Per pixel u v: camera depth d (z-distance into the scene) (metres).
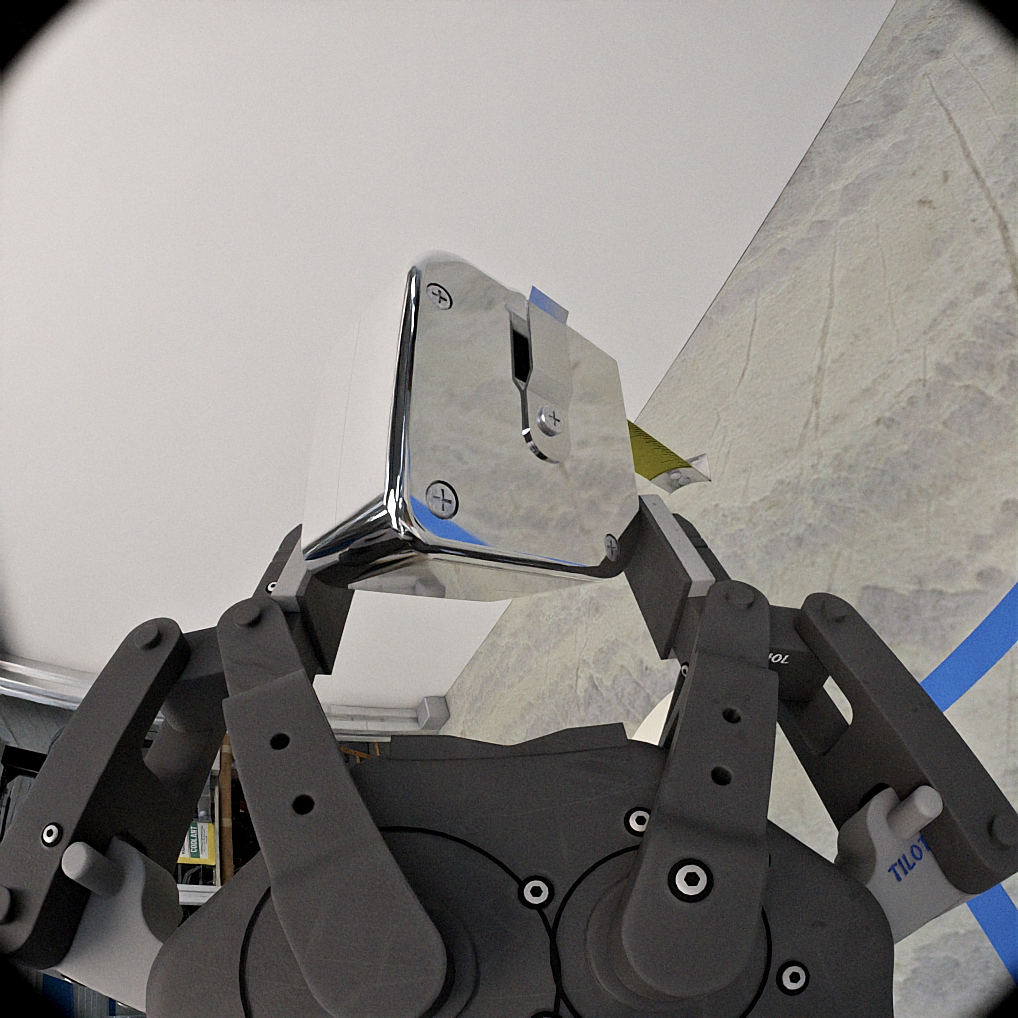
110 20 0.119
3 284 0.185
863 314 0.278
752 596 0.075
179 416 0.309
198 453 0.334
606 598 0.452
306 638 0.080
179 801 0.055
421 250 0.304
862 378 0.276
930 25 0.192
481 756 0.053
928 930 0.144
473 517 0.067
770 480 0.330
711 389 0.395
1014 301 0.180
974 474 0.203
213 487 0.357
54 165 0.161
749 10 0.226
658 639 0.096
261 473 0.368
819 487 0.294
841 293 0.295
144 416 0.296
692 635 0.083
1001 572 0.180
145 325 0.258
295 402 0.342
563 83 0.251
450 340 0.073
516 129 0.266
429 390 0.067
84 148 0.165
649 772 0.050
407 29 0.199
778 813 0.256
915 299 0.243
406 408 0.063
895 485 0.247
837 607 0.072
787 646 0.073
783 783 0.261
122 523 0.339
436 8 0.194
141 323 0.256
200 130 0.196
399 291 0.072
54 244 0.192
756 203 0.352
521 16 0.211
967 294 0.209
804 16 0.231
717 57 0.254
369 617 0.521
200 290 0.262
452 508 0.065
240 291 0.275
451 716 0.653
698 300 0.403
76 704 0.395
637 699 0.389
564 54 0.236
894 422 0.252
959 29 0.169
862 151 0.275
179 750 0.063
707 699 0.053
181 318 0.267
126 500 0.329
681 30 0.235
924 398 0.235
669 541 0.094
